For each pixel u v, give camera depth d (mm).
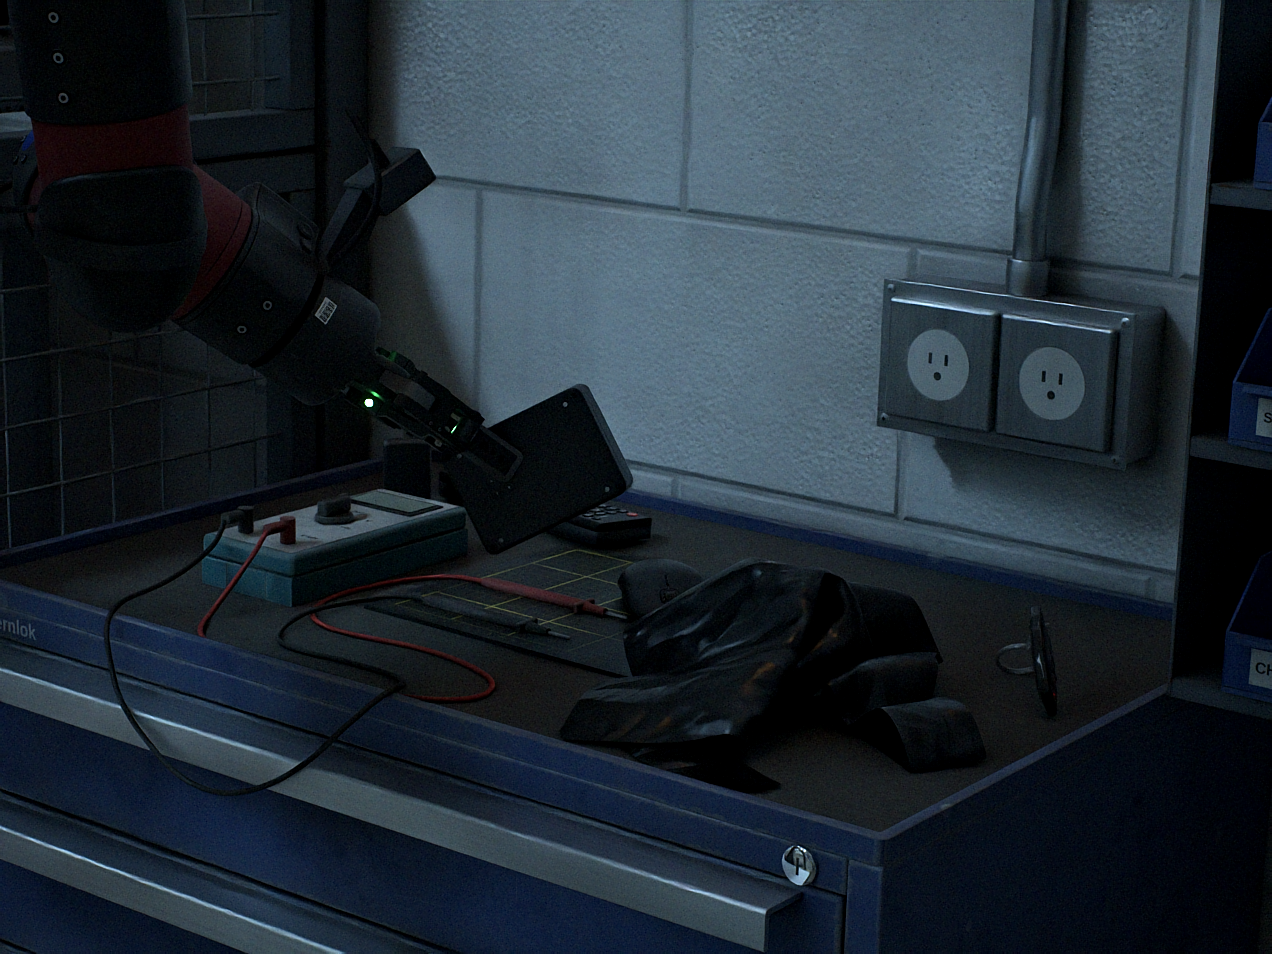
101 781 1739
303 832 1629
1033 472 1851
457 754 1537
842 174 1904
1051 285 1817
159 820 1710
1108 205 1780
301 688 1607
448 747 1540
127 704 1663
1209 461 1590
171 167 1378
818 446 1959
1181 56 1729
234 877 1678
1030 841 1498
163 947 1730
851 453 1942
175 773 1626
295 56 2101
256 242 1550
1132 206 1769
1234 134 1541
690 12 1960
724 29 1944
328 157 2136
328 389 1590
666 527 1994
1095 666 1689
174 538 1926
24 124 2435
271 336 1562
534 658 1673
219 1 2255
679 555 1919
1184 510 1573
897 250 1887
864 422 1930
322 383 1587
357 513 1868
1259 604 1594
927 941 1418
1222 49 1509
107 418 2437
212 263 1533
